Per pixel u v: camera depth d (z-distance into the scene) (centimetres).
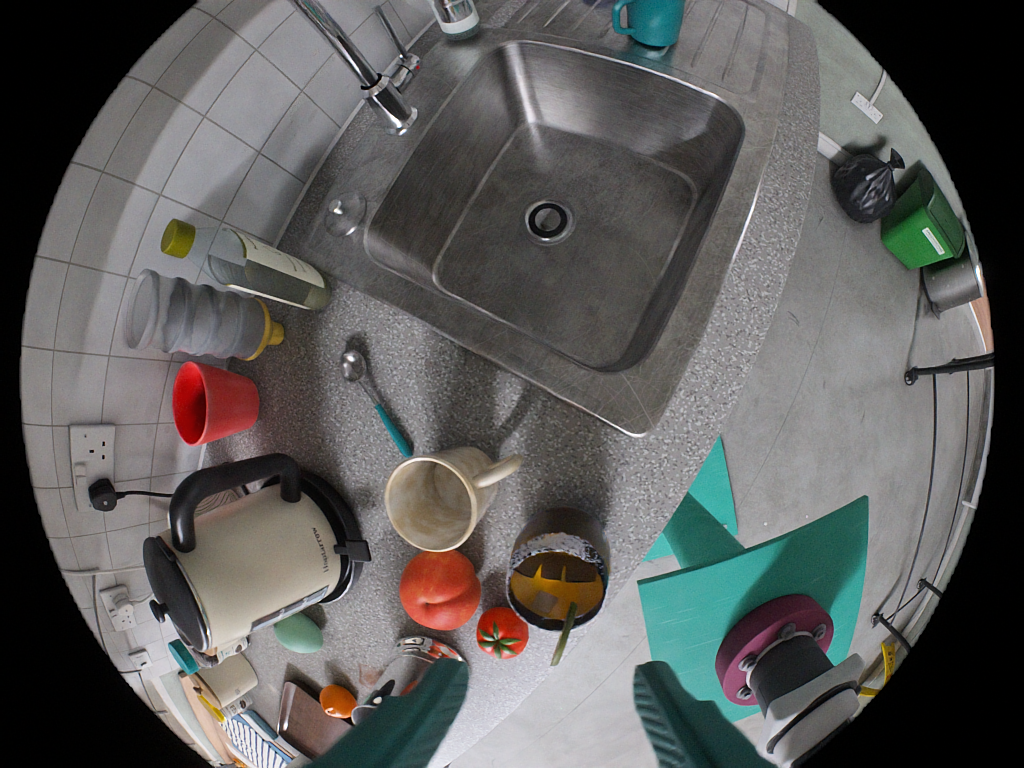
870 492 93.7
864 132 70.5
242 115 27.8
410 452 36.5
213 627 19.1
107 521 28.0
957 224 36.7
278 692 42.6
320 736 40.0
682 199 47.9
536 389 34.7
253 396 41.6
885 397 94.1
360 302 39.6
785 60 27.8
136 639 30.4
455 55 38.8
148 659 31.9
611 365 49.1
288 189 40.5
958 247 43.2
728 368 30.7
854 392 98.5
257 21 19.4
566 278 51.5
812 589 31.0
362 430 38.8
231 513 28.0
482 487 27.5
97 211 16.6
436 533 29.4
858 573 29.0
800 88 28.0
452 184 49.3
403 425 37.7
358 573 37.4
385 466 38.0
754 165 29.9
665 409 31.9
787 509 103.4
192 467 44.7
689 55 32.1
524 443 34.7
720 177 35.1
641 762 105.0
